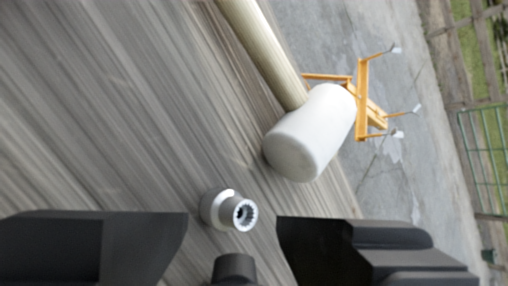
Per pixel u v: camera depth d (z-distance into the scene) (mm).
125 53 149
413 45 3855
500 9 3657
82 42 134
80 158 127
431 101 4221
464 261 4432
